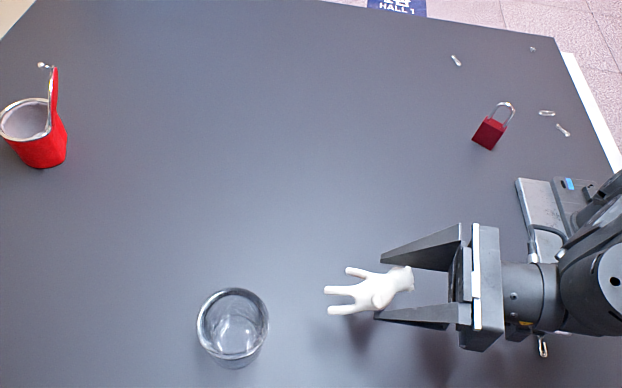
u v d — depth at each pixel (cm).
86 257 50.8
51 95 49.2
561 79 83.6
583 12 260.5
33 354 43.9
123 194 56.6
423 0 247.4
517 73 83.1
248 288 50.9
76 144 60.6
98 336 45.7
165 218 55.2
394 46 83.7
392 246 56.7
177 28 79.2
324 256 54.6
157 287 49.7
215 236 54.5
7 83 66.0
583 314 31.3
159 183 58.3
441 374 47.5
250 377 45.1
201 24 80.7
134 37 76.2
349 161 64.6
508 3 257.0
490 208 62.4
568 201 61.8
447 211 61.2
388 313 39.9
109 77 69.4
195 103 68.1
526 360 49.6
